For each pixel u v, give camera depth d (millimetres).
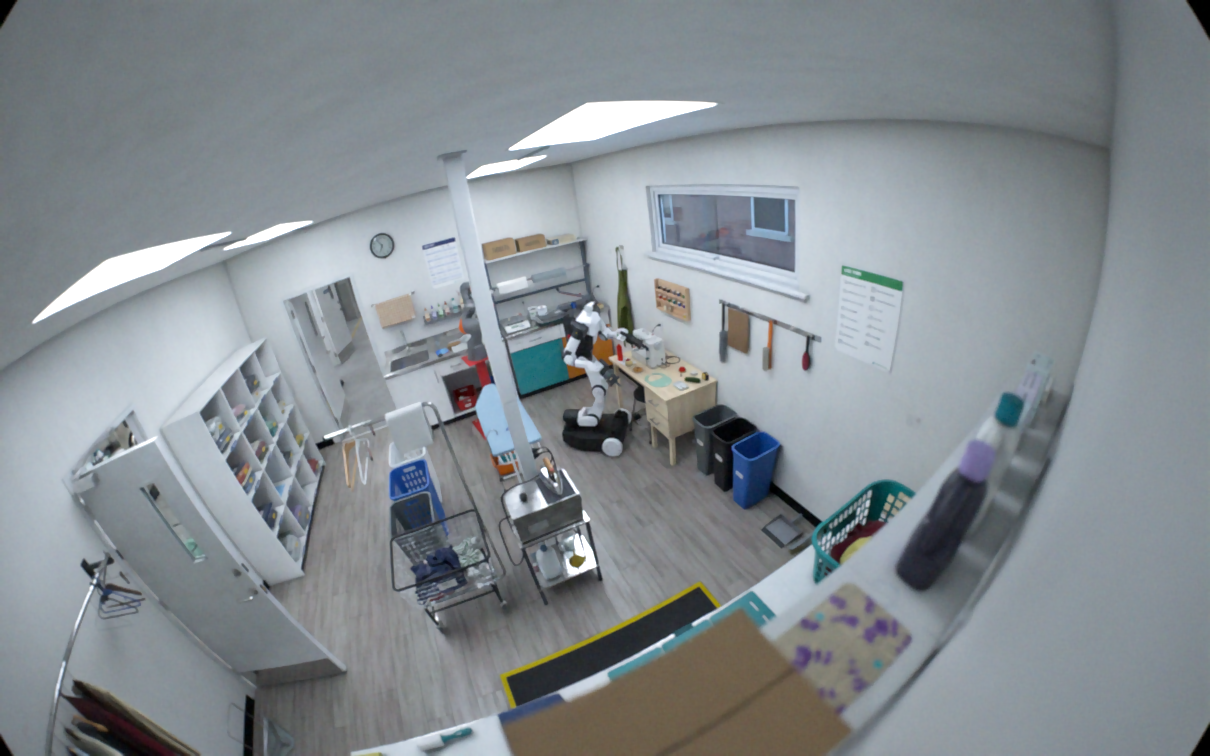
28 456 566
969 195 1195
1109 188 570
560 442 4327
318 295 7017
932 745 109
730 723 362
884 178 1566
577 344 3489
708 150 2646
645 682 431
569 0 382
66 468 862
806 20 439
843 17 399
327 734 1635
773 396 2920
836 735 311
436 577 2130
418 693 2001
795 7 395
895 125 1381
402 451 2002
